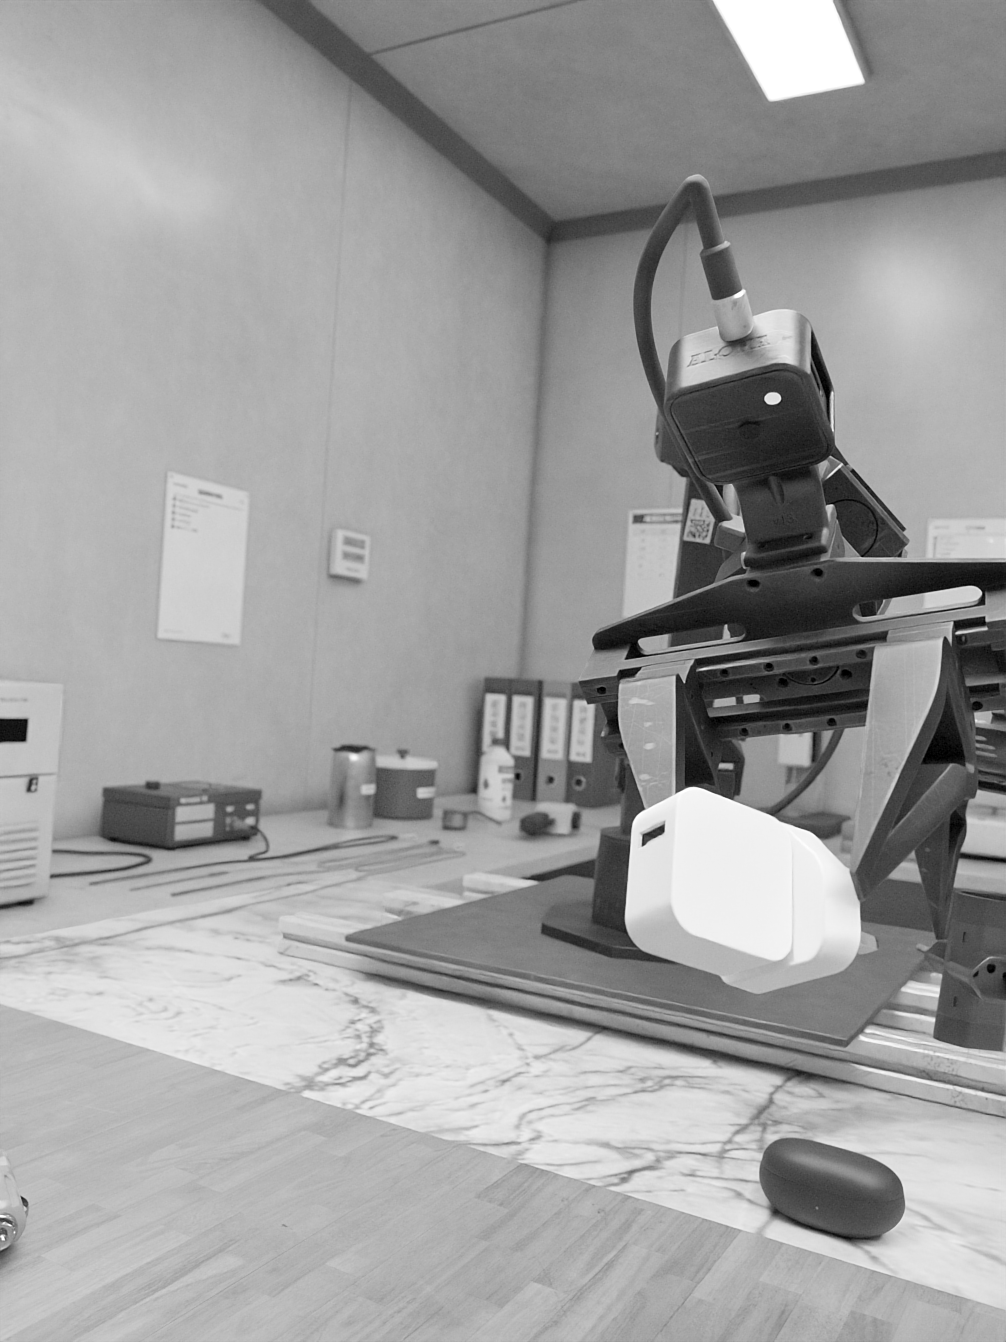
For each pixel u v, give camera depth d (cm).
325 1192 50.5
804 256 294.4
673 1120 62.3
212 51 209.1
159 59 198.0
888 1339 41.6
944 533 274.9
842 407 288.2
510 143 279.9
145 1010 76.0
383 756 249.6
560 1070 69.2
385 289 260.8
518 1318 41.5
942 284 277.7
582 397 323.6
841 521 45.4
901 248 282.7
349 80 245.2
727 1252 47.4
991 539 269.8
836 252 290.5
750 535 39.0
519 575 325.7
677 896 28.4
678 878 28.7
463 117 268.4
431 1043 72.8
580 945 86.5
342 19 231.1
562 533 325.0
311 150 235.2
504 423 313.4
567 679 322.5
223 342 215.4
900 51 230.2
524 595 329.1
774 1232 49.9
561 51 237.8
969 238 275.1
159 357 201.5
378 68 248.6
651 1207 51.1
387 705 270.0
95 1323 39.5
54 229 180.7
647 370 42.9
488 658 312.1
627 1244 47.5
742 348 34.6
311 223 236.4
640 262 38.4
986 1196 55.0
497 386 308.9
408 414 271.7
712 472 37.9
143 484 199.7
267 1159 53.6
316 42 234.6
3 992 78.0
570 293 326.7
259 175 221.8
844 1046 67.3
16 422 176.3
